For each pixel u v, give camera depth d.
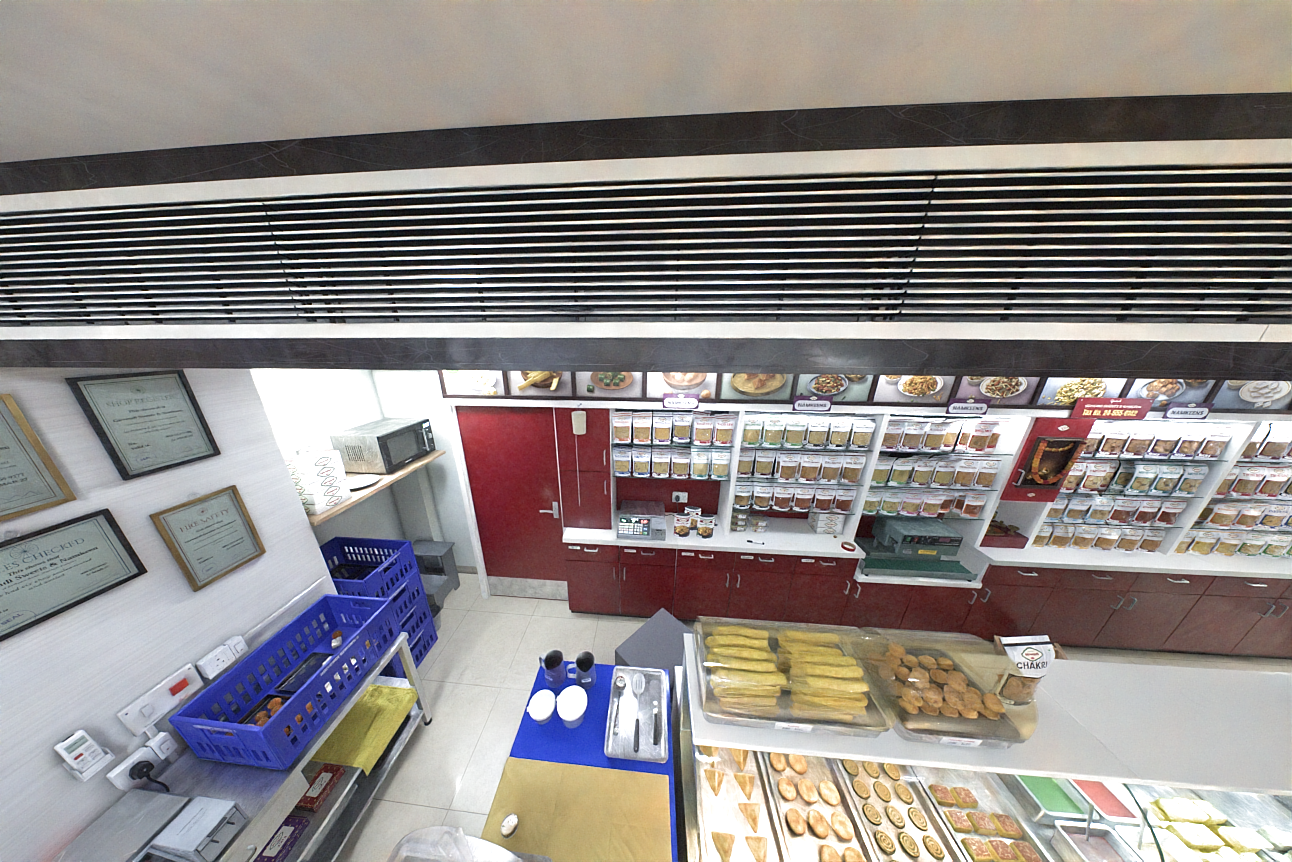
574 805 0.999
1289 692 0.951
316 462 1.650
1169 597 2.163
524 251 0.475
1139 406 1.883
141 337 0.557
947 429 2.083
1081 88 0.349
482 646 2.439
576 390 2.162
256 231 0.499
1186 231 0.405
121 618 1.016
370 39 0.294
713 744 0.851
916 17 0.274
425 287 0.491
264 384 1.835
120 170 0.474
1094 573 2.148
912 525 2.278
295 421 2.005
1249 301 0.409
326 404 2.198
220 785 1.117
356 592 1.844
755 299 0.517
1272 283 0.405
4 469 0.814
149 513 1.073
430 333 0.511
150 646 1.080
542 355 0.516
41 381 0.867
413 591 2.219
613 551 2.420
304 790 1.213
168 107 0.376
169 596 1.123
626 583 2.514
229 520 1.282
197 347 0.563
